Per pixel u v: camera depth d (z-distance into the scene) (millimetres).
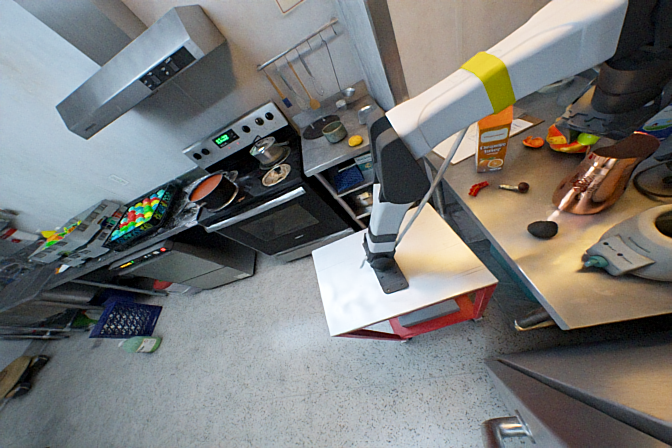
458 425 975
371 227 432
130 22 908
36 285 2071
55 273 1871
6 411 2519
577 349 654
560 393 231
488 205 610
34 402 2395
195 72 1165
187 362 1827
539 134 676
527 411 205
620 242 386
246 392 1467
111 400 1936
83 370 2361
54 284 1780
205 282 2067
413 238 627
